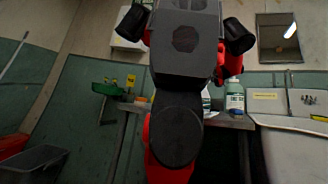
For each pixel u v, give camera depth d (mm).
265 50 1410
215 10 532
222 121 746
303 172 572
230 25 686
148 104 1144
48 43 1892
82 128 1423
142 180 1119
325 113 1049
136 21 659
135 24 654
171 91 428
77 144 1360
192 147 277
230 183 1001
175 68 444
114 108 1462
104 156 1258
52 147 1358
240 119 785
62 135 1435
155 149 270
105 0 2313
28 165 1304
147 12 690
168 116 310
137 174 1143
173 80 484
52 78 1822
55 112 1577
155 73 447
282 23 1495
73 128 1444
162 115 311
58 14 2058
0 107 1479
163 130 292
